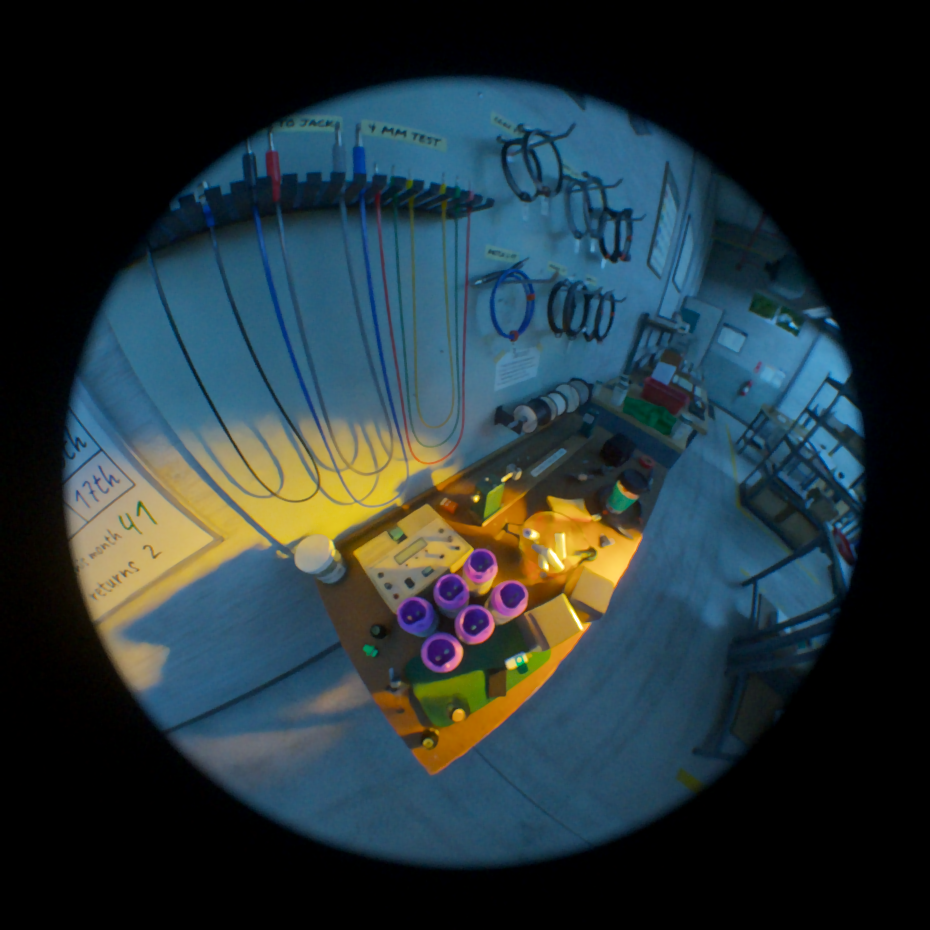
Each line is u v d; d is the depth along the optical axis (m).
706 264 2.335
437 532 0.494
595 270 0.504
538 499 0.636
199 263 0.096
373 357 0.318
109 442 0.098
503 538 0.548
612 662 0.906
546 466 0.713
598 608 0.338
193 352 0.144
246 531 0.334
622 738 0.591
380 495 0.515
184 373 0.147
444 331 0.369
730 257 1.857
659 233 0.601
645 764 0.446
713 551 1.316
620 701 0.741
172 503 0.199
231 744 0.402
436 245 0.254
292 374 0.251
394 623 0.399
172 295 0.093
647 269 0.761
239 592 0.378
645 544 1.434
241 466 0.260
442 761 0.217
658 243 0.653
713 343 3.195
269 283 0.142
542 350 0.588
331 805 0.339
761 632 0.603
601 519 0.585
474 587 0.391
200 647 0.331
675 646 0.889
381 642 0.369
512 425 0.568
